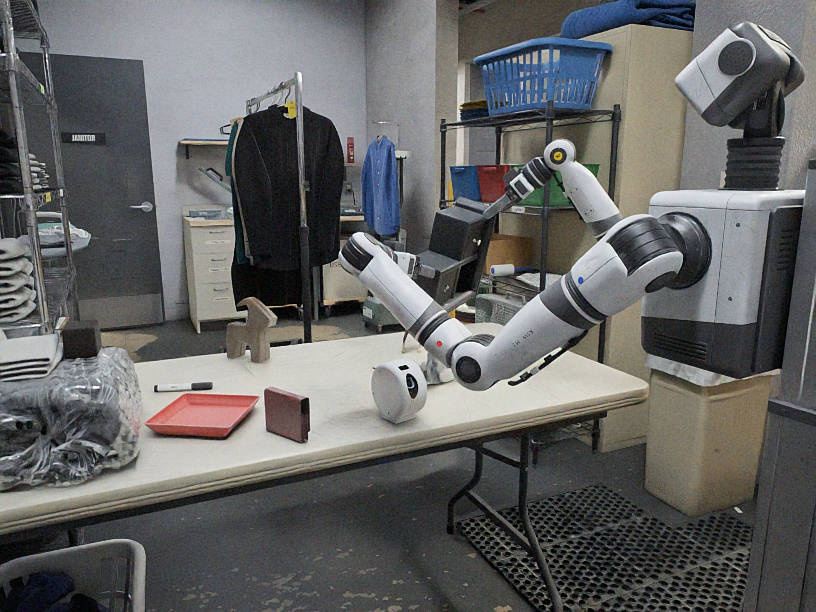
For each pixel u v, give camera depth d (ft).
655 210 3.200
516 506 7.784
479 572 6.545
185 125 17.087
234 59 17.291
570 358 5.796
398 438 4.121
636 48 8.155
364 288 18.383
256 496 8.106
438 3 14.688
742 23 2.905
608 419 9.234
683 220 2.997
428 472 8.746
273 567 6.638
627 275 2.903
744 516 7.596
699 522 7.411
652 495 8.101
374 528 7.366
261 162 9.570
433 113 15.255
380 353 5.976
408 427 4.227
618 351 9.056
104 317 16.596
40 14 15.238
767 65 2.846
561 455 9.262
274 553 6.884
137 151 16.212
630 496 8.078
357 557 6.808
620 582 6.312
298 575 6.505
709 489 7.547
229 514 7.678
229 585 6.349
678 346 3.175
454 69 15.181
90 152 15.733
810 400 2.902
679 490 7.661
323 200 10.114
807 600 2.963
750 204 2.778
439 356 3.580
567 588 6.244
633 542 7.004
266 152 9.638
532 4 27.313
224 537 7.190
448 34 14.942
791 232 2.897
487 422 4.407
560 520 7.502
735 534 7.164
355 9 18.428
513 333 3.291
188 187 17.423
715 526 7.325
